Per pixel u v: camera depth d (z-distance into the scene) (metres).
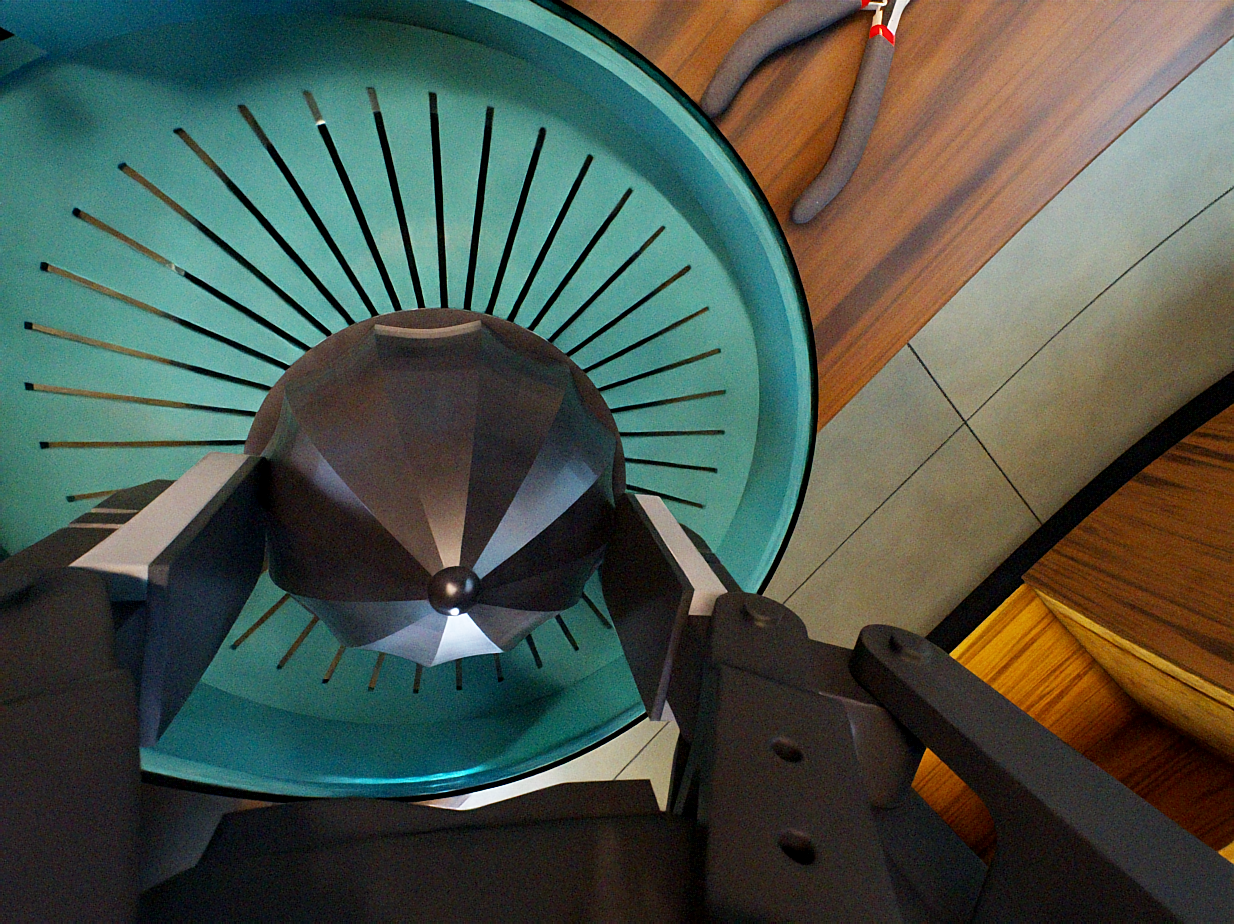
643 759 1.340
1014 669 1.374
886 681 0.078
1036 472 1.378
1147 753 1.482
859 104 0.257
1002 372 1.268
